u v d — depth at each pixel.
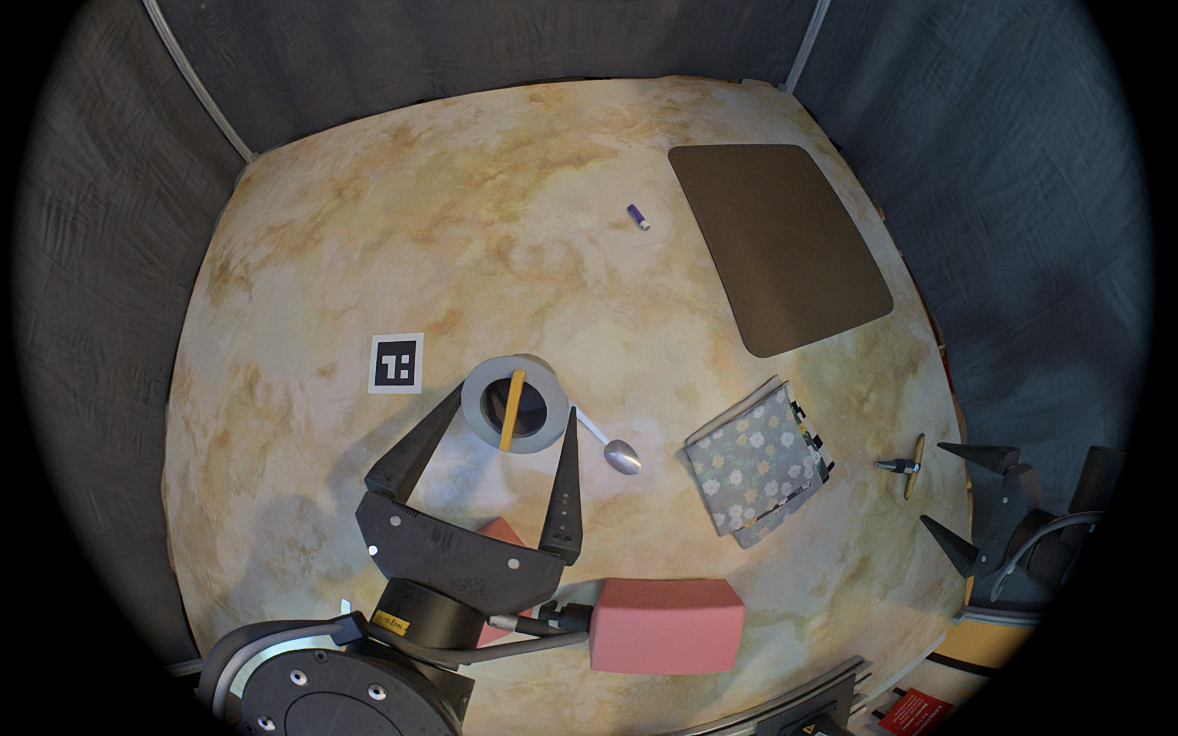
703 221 0.461
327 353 0.369
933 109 0.316
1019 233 0.203
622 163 0.519
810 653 0.174
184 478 0.236
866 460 0.297
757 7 0.500
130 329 0.233
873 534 0.246
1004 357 0.228
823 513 0.274
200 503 0.225
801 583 0.233
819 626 0.195
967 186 0.283
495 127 0.567
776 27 0.547
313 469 0.295
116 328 0.199
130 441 0.170
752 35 0.564
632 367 0.370
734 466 0.303
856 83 0.462
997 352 0.243
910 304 0.399
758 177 0.508
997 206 0.235
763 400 0.333
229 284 0.415
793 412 0.330
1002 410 0.220
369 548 0.108
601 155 0.528
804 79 0.611
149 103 0.232
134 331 0.243
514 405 0.227
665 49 0.594
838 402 0.338
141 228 0.272
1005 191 0.216
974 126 0.244
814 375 0.357
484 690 0.175
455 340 0.384
